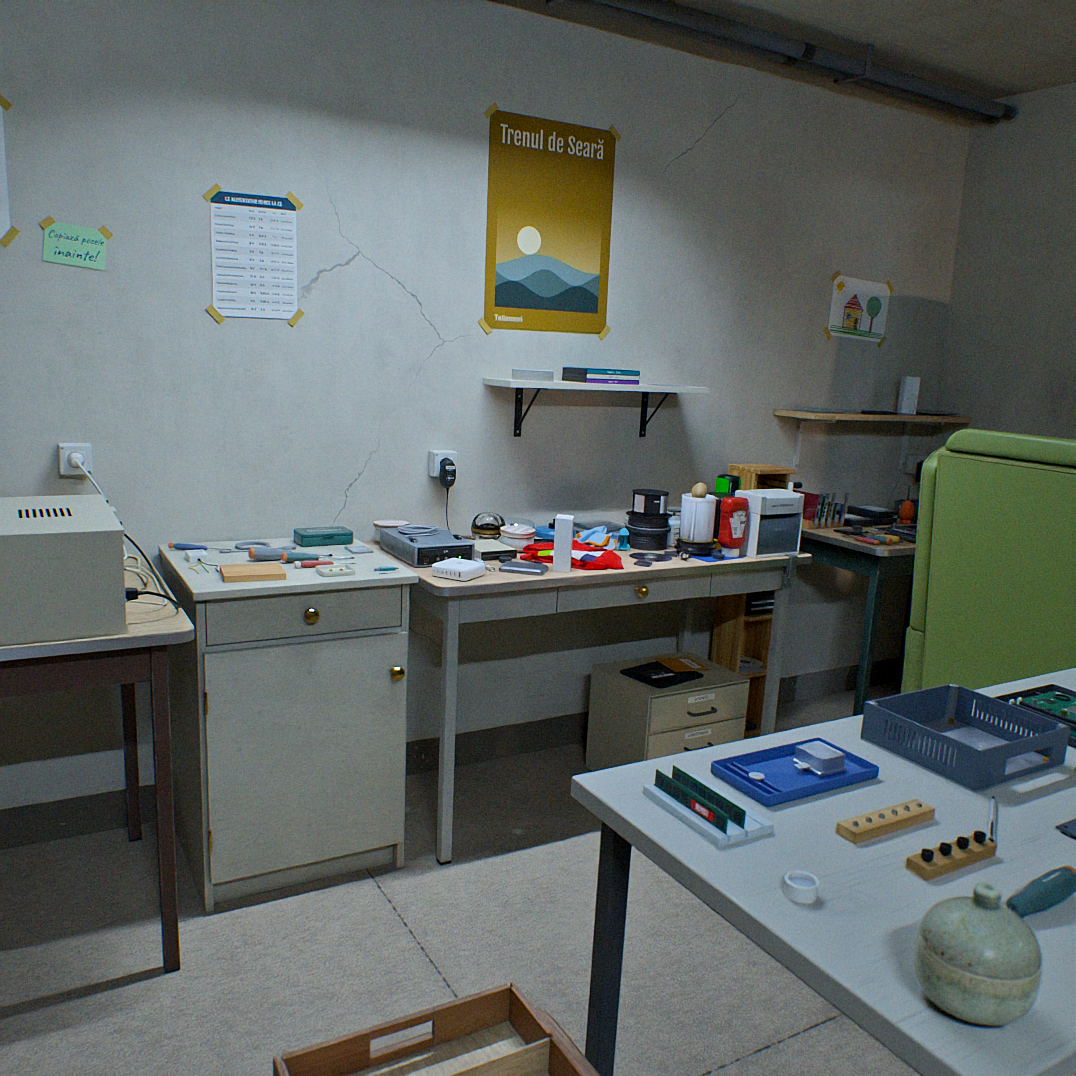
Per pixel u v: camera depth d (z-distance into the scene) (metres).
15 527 1.621
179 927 2.037
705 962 2.016
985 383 3.517
